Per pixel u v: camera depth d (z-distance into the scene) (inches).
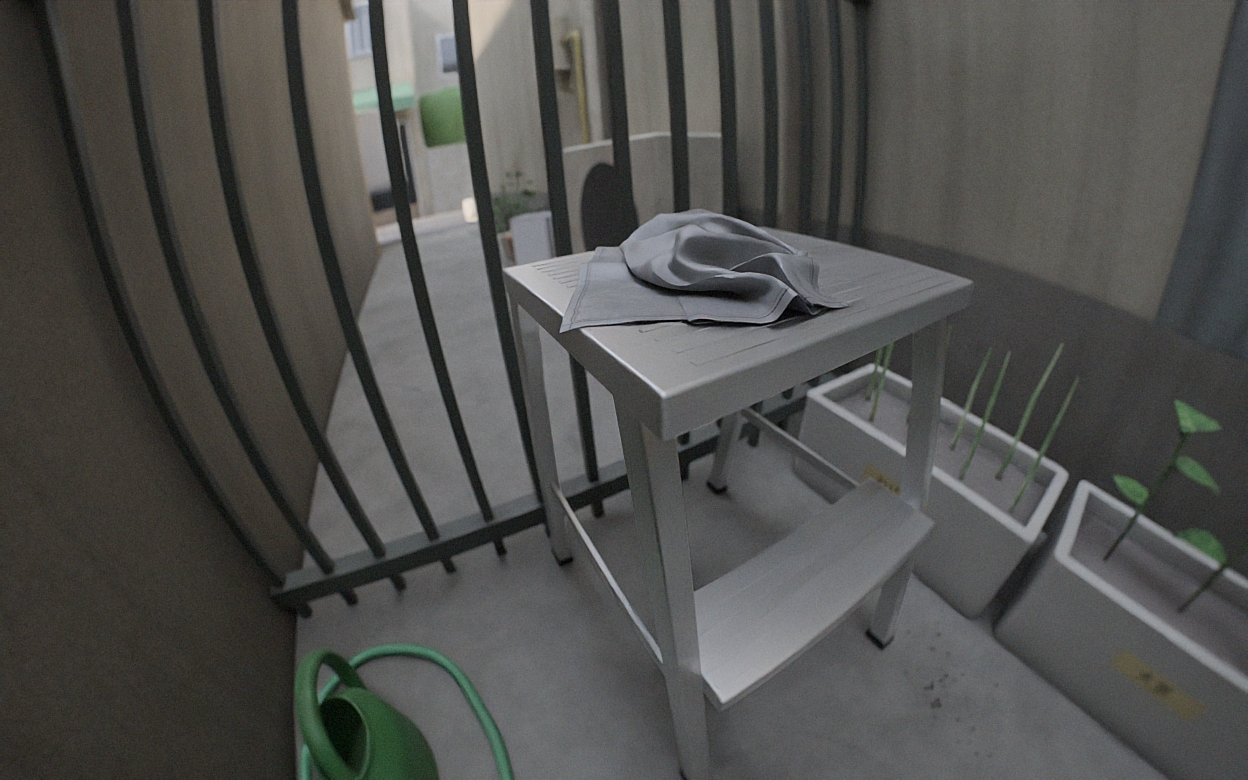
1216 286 8.83
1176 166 9.15
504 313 20.96
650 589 10.32
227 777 8.65
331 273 16.16
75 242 8.60
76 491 7.55
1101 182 13.53
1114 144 11.93
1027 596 14.71
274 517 24.27
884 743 13.87
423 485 34.35
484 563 26.93
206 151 21.04
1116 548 13.06
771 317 8.76
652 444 8.18
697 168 39.07
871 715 15.36
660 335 8.75
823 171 33.58
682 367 7.43
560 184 19.48
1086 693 10.61
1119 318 14.71
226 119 11.17
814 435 29.02
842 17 24.84
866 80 25.30
